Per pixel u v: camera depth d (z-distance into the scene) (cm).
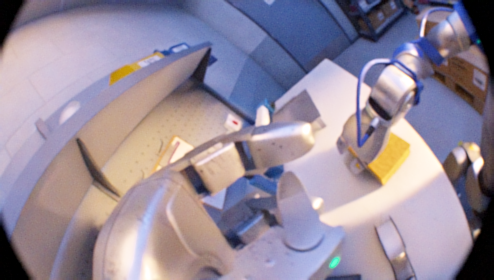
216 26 201.8
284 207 5.6
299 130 7.0
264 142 7.5
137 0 93.9
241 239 8.6
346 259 18.4
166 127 54.1
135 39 68.3
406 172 17.6
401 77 9.5
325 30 179.6
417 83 9.1
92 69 39.6
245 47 222.6
